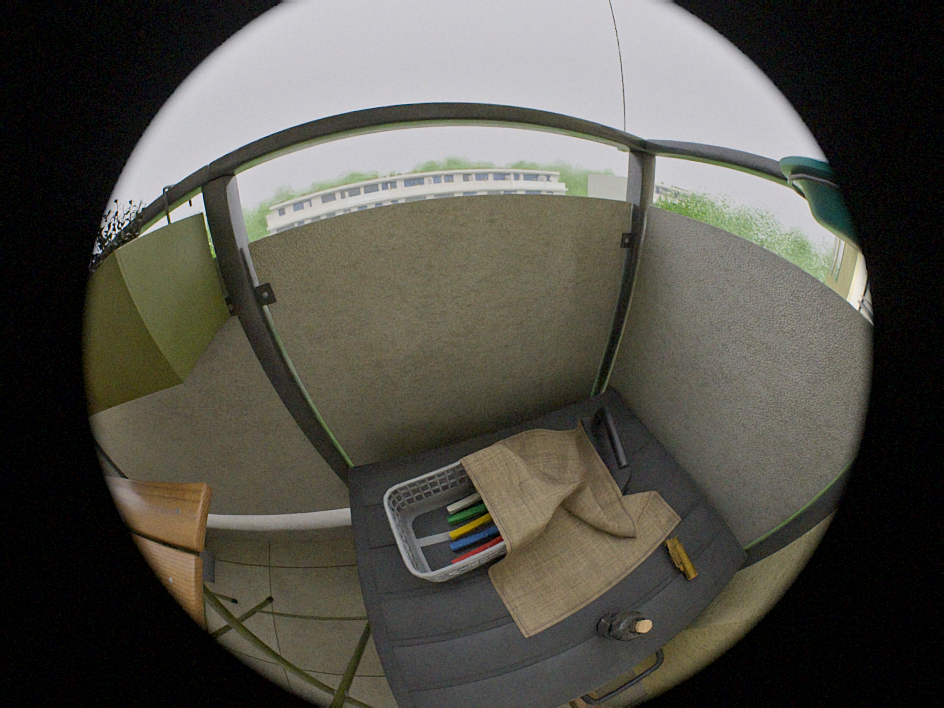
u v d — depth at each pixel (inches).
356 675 10.19
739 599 4.75
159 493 4.00
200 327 6.97
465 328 16.65
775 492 7.18
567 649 6.19
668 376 16.81
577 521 12.26
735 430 11.11
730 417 11.55
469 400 20.31
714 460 12.68
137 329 3.54
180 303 5.69
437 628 7.66
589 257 16.71
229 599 11.88
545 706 3.27
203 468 14.83
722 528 9.17
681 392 15.71
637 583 8.40
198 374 11.24
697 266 12.57
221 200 7.24
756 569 6.01
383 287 13.52
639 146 12.06
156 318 4.30
